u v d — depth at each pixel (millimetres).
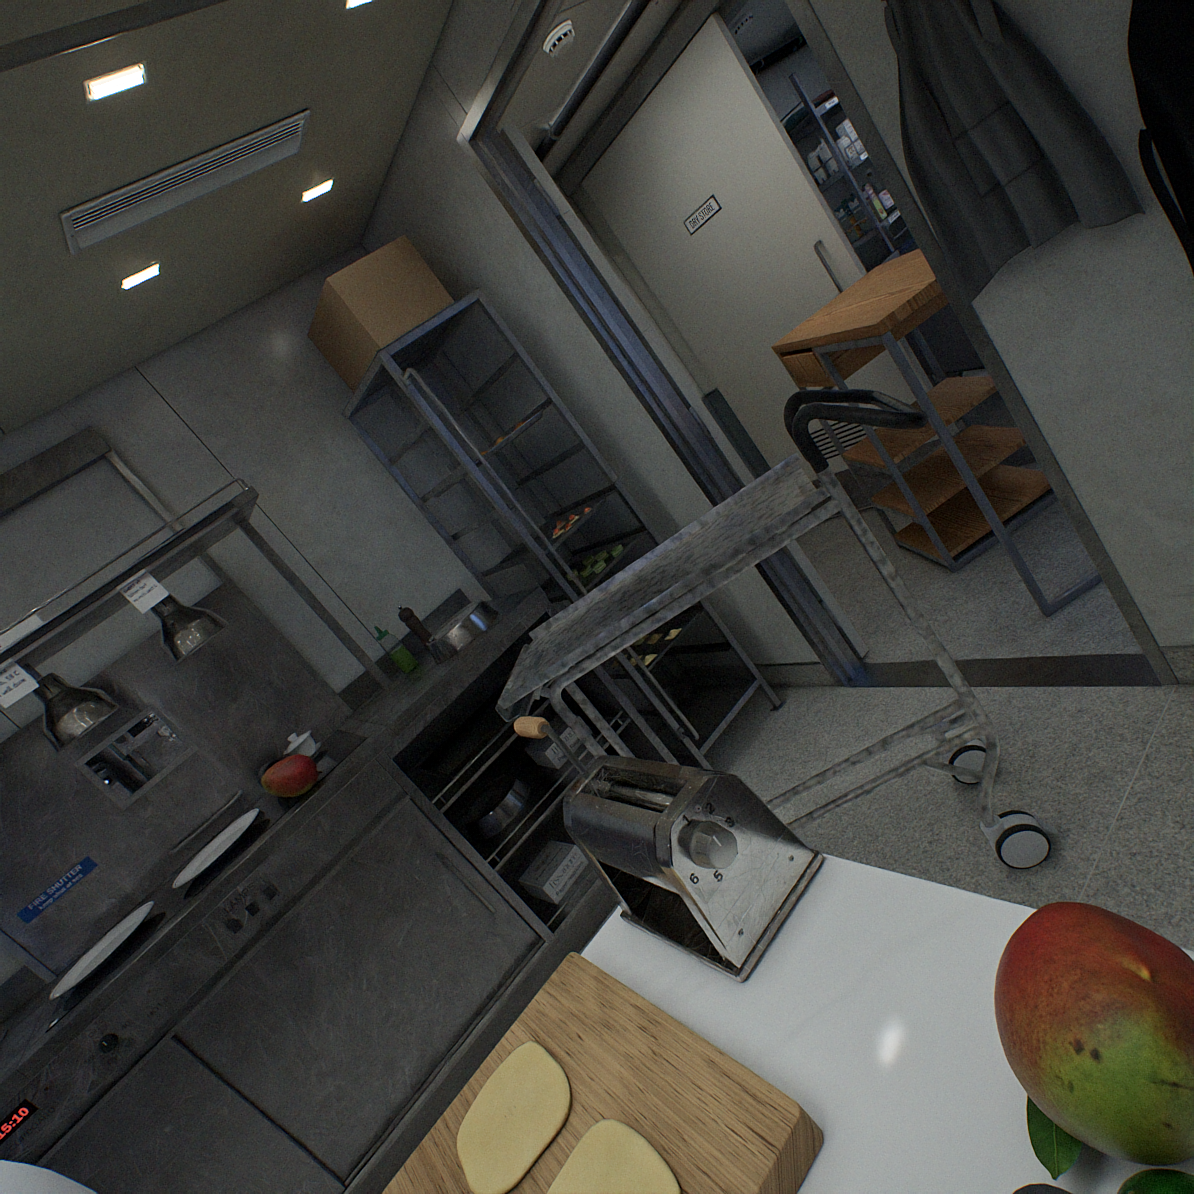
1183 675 1678
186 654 1991
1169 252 1206
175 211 1762
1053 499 2660
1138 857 1438
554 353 2426
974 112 1207
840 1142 485
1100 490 1529
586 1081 619
